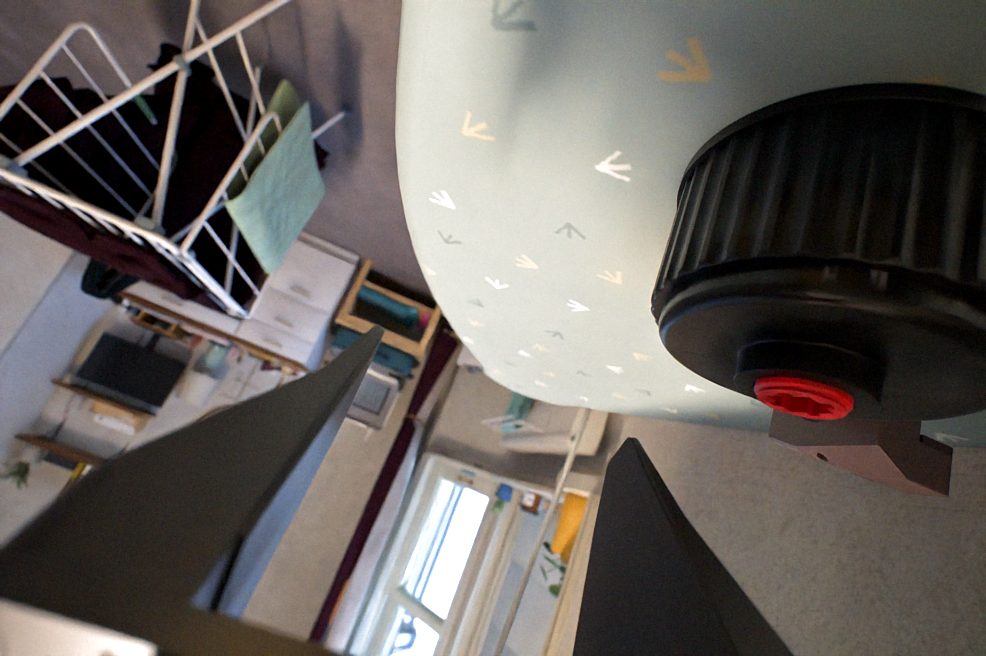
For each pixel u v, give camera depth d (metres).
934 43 0.100
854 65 0.109
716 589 0.096
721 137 0.136
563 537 0.908
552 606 1.623
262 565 0.097
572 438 1.647
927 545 0.303
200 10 1.486
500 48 0.140
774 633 0.092
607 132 0.154
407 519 2.915
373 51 1.380
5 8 1.875
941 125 0.106
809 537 0.379
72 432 2.893
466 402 3.049
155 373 2.922
